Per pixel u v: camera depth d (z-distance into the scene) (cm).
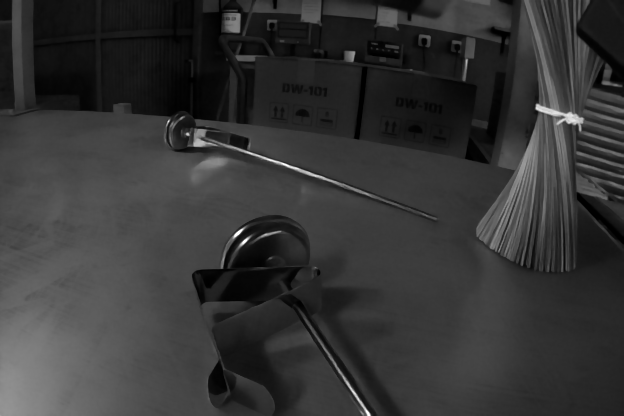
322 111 108.9
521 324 17.2
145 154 40.2
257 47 299.8
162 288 19.2
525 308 18.4
